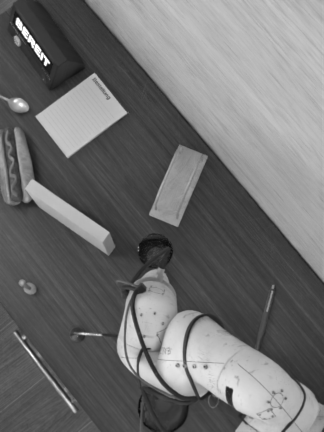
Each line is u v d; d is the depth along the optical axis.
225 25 1.094
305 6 0.848
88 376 1.571
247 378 1.063
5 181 1.593
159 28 1.376
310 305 1.595
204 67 1.310
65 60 1.584
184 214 1.626
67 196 1.632
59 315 1.591
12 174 1.590
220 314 1.592
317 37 0.875
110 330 1.586
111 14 1.596
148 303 1.213
